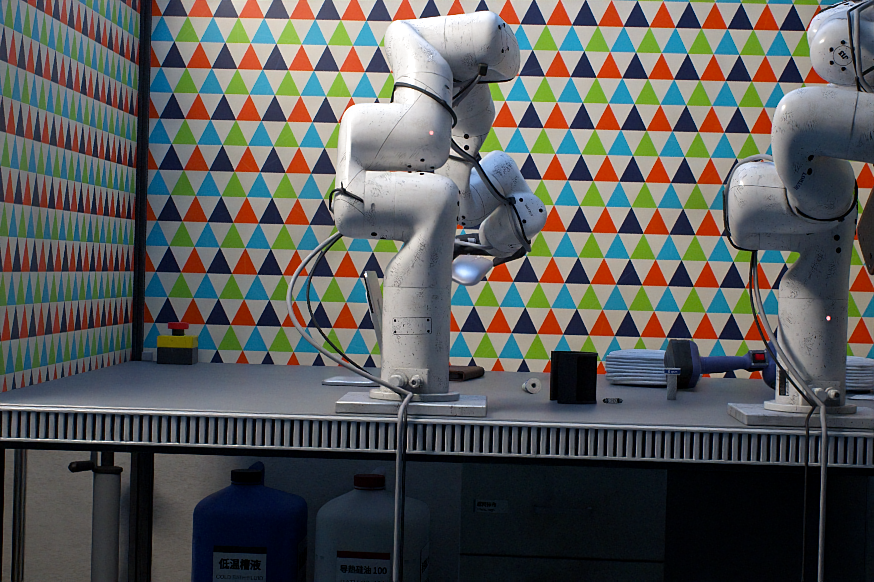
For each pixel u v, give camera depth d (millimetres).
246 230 3581
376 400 2484
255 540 3915
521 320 3566
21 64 2706
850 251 2495
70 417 2414
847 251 2486
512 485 3718
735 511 4248
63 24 2954
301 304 3580
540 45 3557
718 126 3547
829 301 2475
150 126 3585
